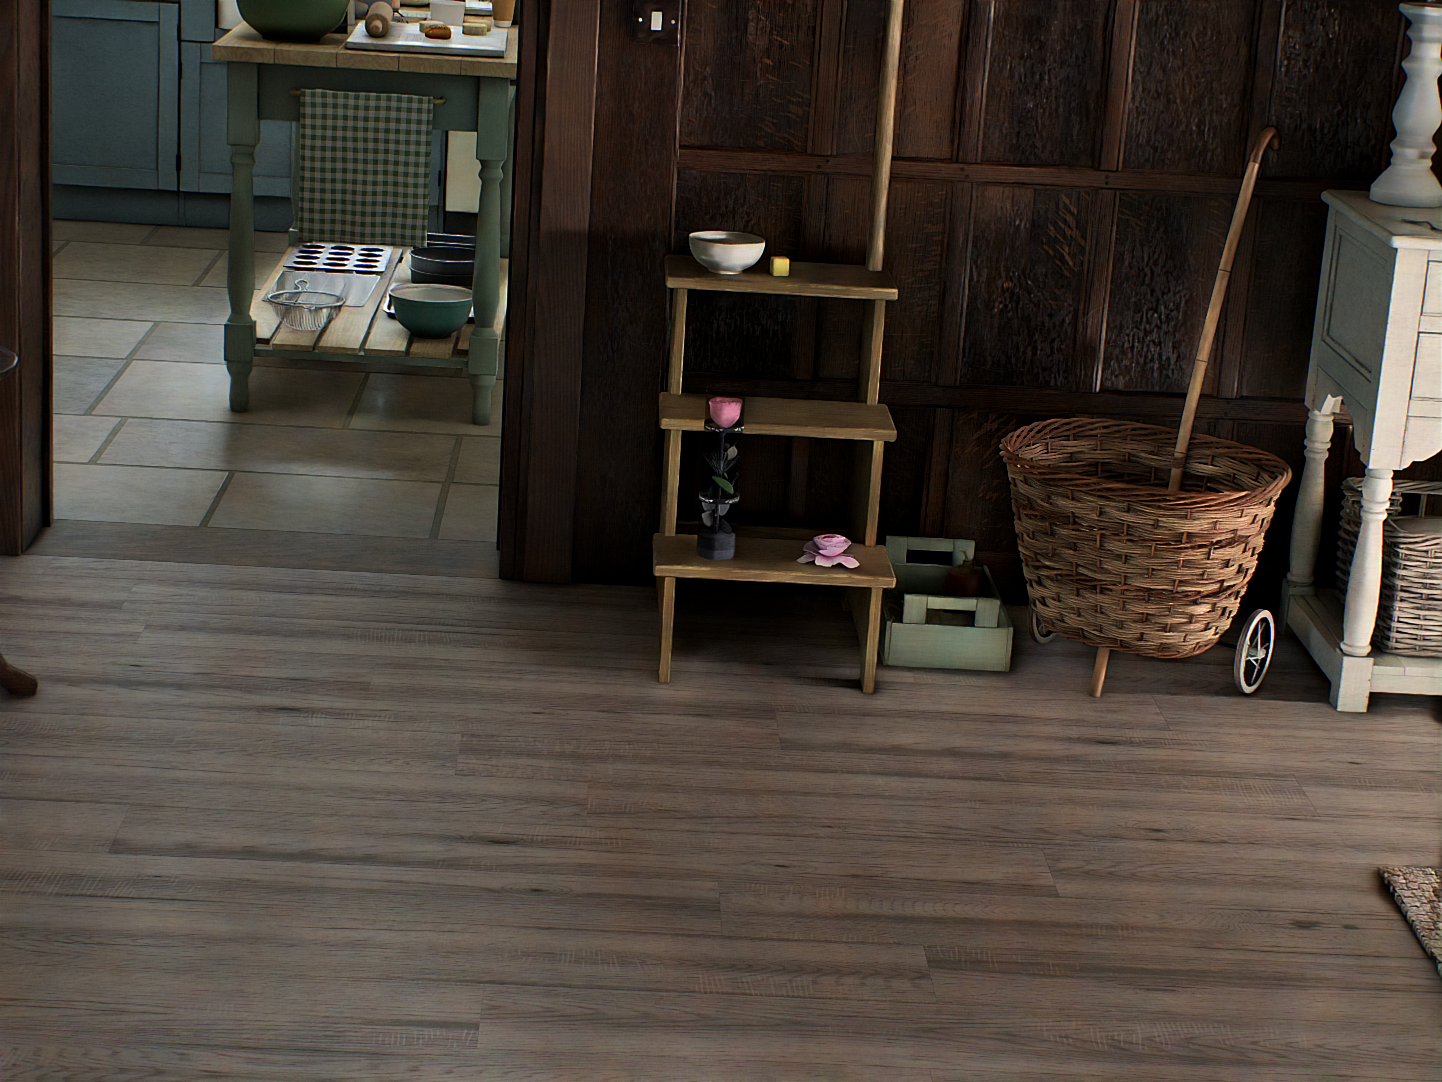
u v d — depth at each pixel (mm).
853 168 5271
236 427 6499
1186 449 5131
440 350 6637
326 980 3691
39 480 5554
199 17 8709
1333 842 4401
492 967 3762
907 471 5451
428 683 4855
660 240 5298
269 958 3744
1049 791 4539
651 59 5202
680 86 5221
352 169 6440
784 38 5210
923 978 3815
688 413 5004
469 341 6593
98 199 8929
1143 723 4891
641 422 5396
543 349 5335
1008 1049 3622
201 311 7721
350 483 6088
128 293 7893
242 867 4033
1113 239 5329
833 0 5182
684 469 5436
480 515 5910
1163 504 4789
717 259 5084
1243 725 4915
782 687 4955
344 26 6722
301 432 6493
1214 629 4973
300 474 6140
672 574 4863
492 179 6493
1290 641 5411
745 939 3902
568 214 5264
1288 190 5307
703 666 5039
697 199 5291
